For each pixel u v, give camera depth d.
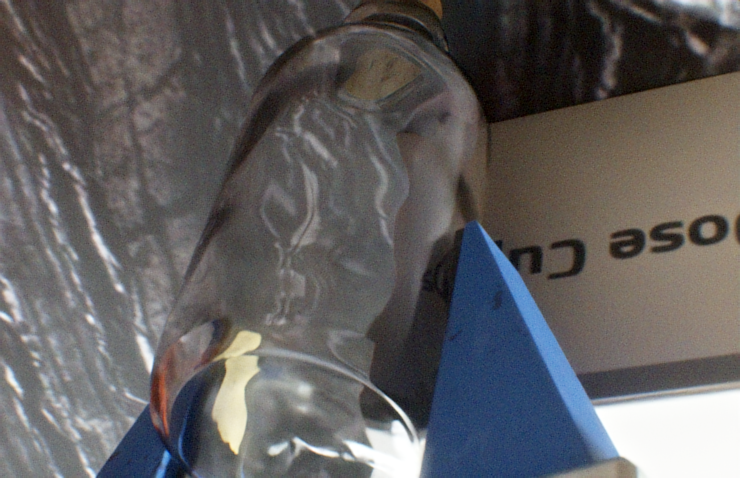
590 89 0.236
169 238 0.282
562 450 0.128
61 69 0.255
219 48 0.244
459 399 0.144
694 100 0.225
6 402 0.335
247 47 0.243
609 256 0.204
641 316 0.192
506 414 0.137
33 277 0.299
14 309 0.308
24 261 0.296
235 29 0.241
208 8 0.238
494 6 0.228
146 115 0.259
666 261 0.198
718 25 0.223
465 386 0.145
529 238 0.215
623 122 0.229
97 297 0.300
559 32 0.229
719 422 0.181
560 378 0.143
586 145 0.228
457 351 0.151
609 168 0.220
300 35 0.239
